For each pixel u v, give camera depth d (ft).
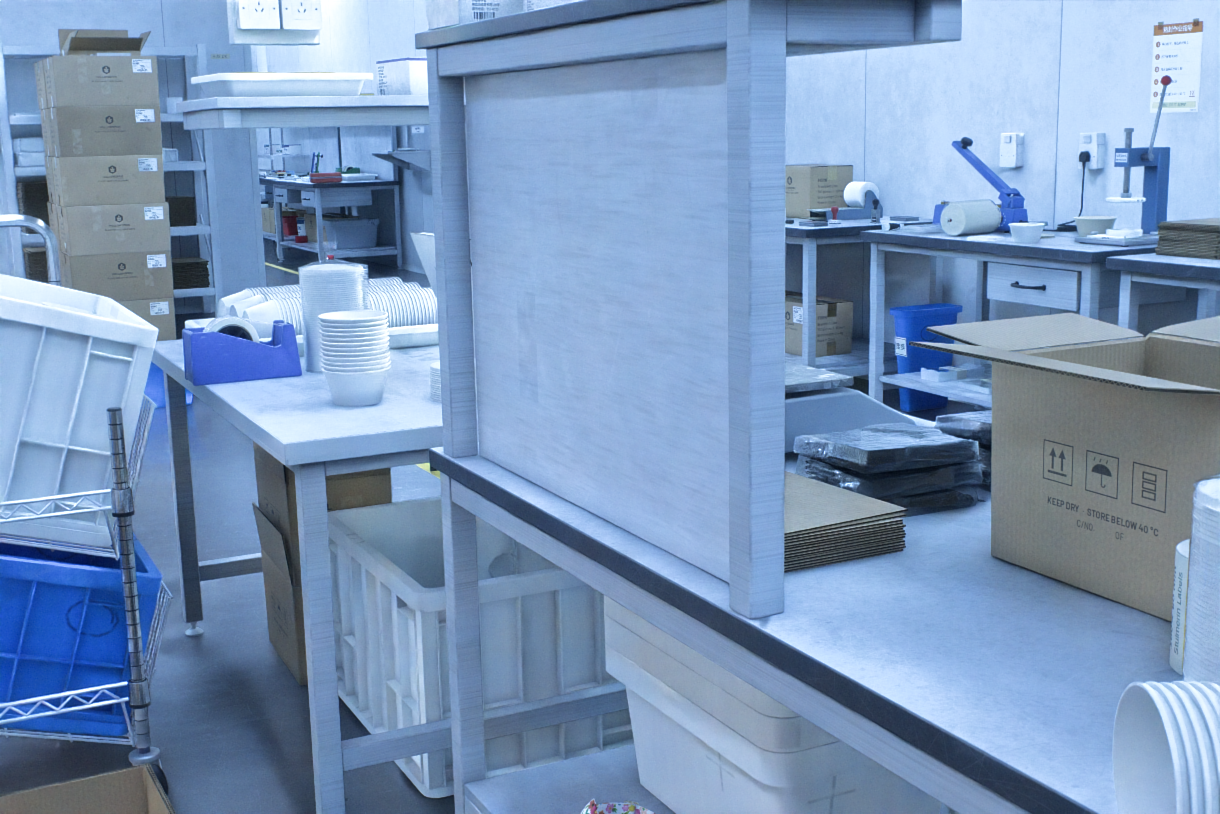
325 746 7.741
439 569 10.248
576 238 5.678
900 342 19.114
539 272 6.033
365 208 43.643
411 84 10.460
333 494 10.040
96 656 8.452
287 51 49.712
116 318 9.253
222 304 10.643
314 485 7.476
